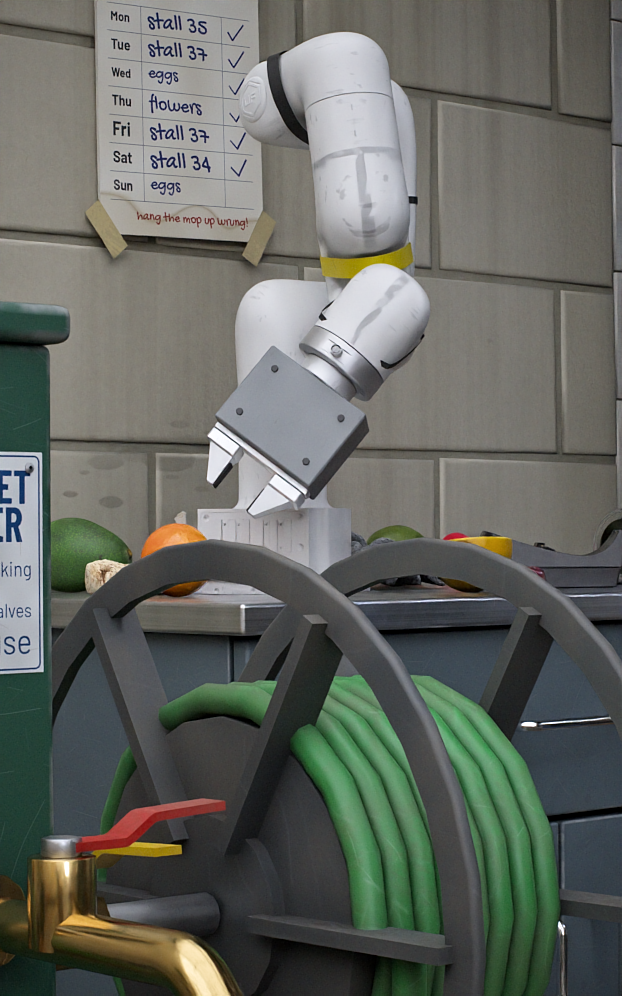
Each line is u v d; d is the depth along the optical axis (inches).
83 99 94.62
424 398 106.83
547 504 112.02
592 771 85.54
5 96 92.15
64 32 94.24
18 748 43.86
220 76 98.89
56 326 44.20
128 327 96.00
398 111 88.99
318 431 81.89
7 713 43.71
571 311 113.28
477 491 108.96
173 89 97.24
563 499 112.75
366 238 82.89
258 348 86.71
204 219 98.25
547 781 83.98
